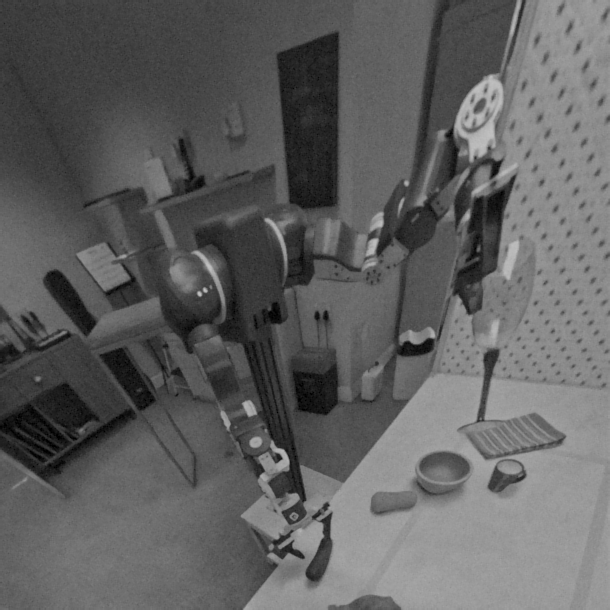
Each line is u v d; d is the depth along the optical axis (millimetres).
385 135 1375
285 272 540
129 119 1632
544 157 578
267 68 1208
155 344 3082
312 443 2101
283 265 527
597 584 518
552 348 793
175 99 1452
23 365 2090
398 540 656
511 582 551
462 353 925
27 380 2141
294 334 2036
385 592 592
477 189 307
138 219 2095
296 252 531
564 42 486
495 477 642
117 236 2319
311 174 1366
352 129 1210
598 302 683
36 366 2148
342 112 1189
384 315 2159
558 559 558
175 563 1704
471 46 1324
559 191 598
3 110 1784
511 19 1232
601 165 551
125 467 2446
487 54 1318
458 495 694
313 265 546
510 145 590
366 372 2091
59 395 2590
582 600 508
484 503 666
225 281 467
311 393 2167
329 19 1039
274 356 637
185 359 2442
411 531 663
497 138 583
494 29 1267
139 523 1984
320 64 1109
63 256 2257
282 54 1141
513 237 681
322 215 1490
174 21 1249
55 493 2277
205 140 1515
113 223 2243
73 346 2272
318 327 1980
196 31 1236
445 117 1507
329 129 1225
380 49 1151
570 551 562
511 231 675
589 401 785
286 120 1274
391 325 2332
